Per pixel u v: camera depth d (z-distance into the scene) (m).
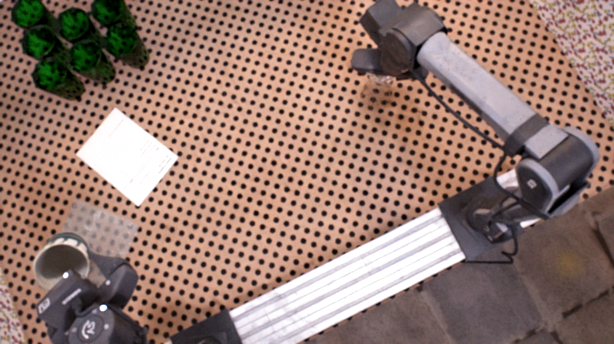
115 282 0.659
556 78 1.074
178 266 1.048
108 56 1.156
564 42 1.066
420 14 0.674
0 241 1.085
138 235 1.067
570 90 1.066
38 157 1.118
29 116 1.140
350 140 1.077
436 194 1.041
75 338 0.549
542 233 1.690
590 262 1.660
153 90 1.131
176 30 1.157
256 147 1.088
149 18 1.168
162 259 1.053
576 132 0.572
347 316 0.966
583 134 0.568
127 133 1.114
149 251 1.058
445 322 1.655
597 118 1.050
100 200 1.088
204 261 1.046
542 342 1.620
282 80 1.115
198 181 1.081
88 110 1.132
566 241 1.680
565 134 0.572
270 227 1.051
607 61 0.965
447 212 0.987
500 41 1.099
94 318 0.561
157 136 1.108
